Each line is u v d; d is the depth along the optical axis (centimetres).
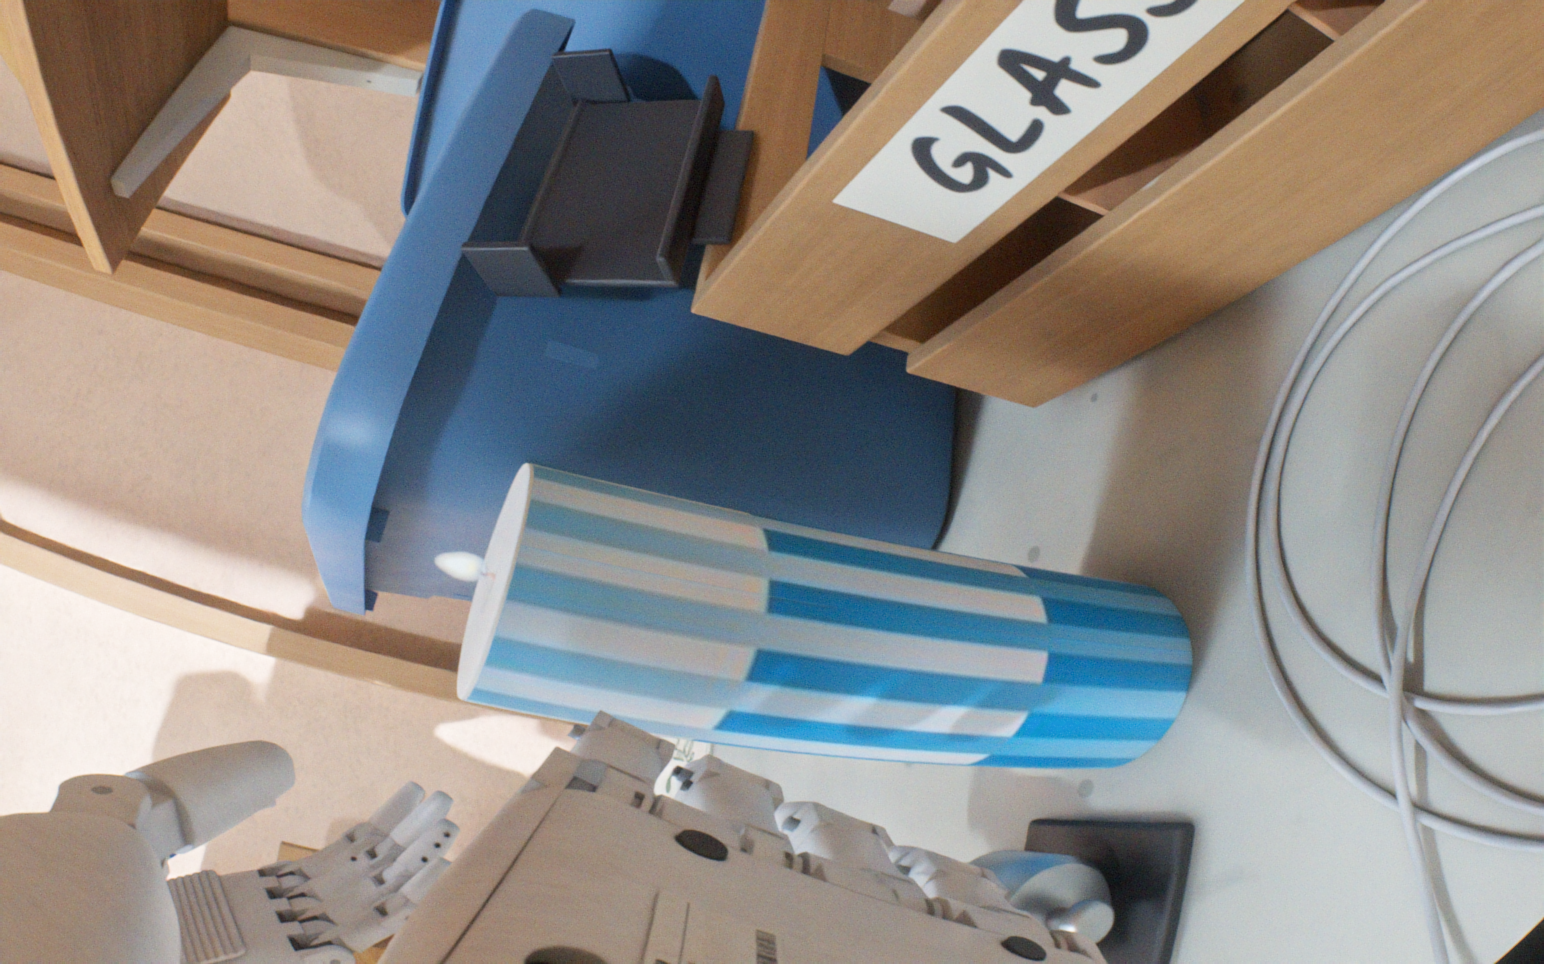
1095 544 31.8
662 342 39.9
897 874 10.5
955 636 22.5
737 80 57.0
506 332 36.7
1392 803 15.1
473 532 40.1
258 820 77.6
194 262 103.8
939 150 23.4
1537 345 16.8
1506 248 18.4
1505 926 9.9
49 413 90.5
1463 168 20.1
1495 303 18.5
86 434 91.4
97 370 95.5
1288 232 23.8
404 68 65.2
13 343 92.2
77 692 76.6
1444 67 16.7
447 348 35.2
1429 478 19.1
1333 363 23.9
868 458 41.4
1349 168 20.8
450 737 90.8
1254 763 20.4
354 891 26.9
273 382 103.9
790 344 42.6
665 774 62.1
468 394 34.7
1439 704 15.5
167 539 89.9
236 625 81.2
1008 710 22.5
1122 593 26.3
